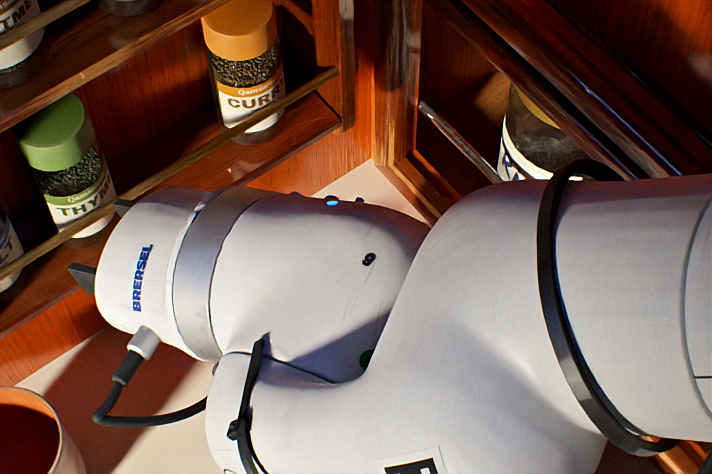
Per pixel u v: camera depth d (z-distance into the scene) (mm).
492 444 356
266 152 745
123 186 734
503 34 652
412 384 369
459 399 360
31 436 831
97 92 690
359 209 469
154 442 833
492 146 943
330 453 389
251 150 746
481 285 371
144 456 827
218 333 484
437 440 361
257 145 748
